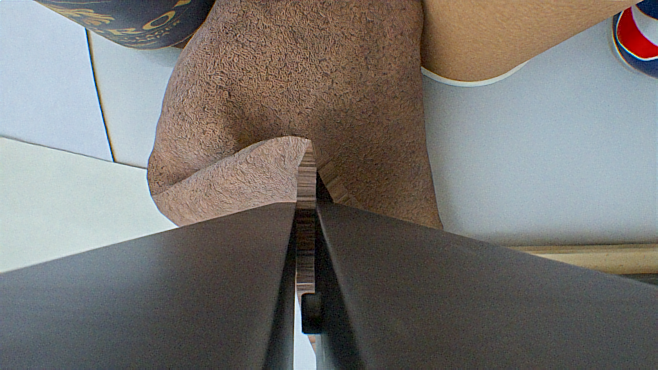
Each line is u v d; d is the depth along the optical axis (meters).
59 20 0.194
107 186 0.201
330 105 0.148
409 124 0.167
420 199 0.189
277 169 0.105
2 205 0.197
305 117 0.148
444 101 0.214
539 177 0.221
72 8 0.104
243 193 0.120
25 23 0.192
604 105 0.221
